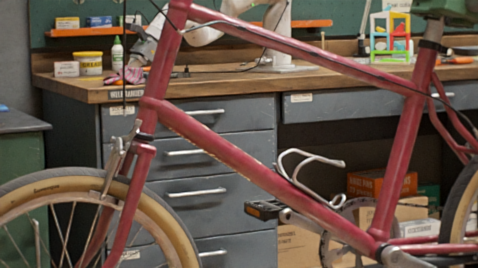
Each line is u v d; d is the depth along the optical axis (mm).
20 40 3468
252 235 3160
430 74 1859
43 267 2878
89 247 1684
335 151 4073
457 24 1852
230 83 3040
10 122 2899
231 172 3429
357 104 3265
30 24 3451
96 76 3276
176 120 1652
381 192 1867
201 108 3030
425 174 4281
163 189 3011
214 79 3067
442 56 3710
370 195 3715
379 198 1869
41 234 2864
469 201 1937
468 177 1933
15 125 2829
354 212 3707
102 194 1604
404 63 3529
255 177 1732
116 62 3484
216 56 3762
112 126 2917
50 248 3562
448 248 1892
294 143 3906
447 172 4235
